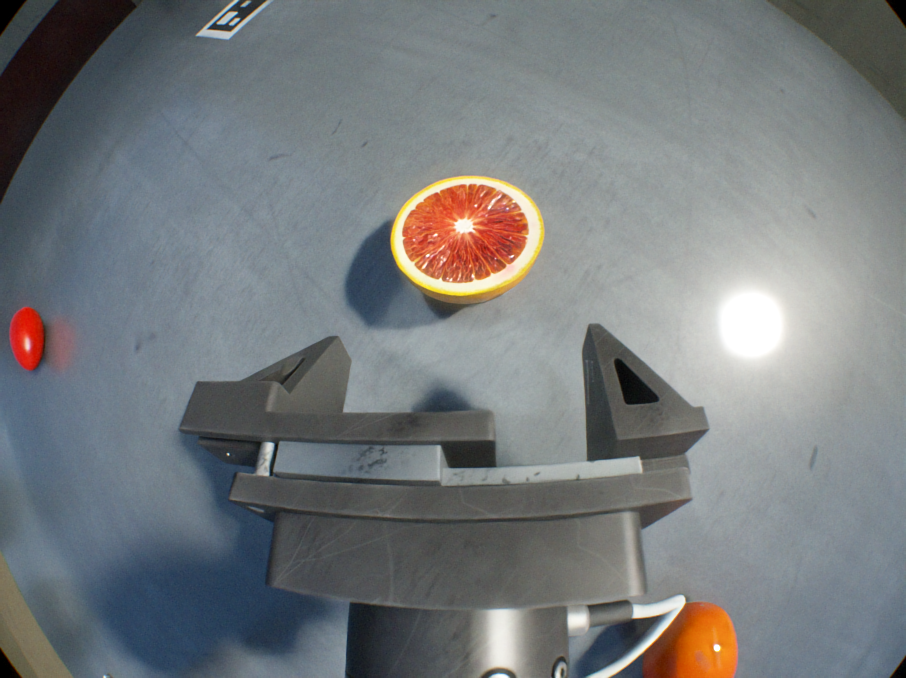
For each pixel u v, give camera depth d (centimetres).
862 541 14.5
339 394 13.4
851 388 16.7
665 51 21.8
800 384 17.4
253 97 25.3
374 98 23.5
